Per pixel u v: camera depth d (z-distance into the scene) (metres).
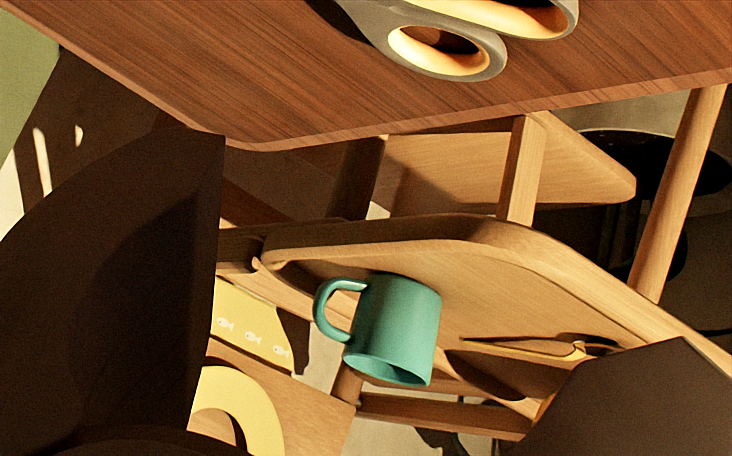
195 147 0.185
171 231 0.166
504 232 0.564
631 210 1.340
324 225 0.678
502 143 0.918
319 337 1.253
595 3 0.350
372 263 0.685
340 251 0.652
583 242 1.625
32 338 0.134
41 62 0.937
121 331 0.163
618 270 1.288
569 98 0.411
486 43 0.375
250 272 0.744
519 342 0.727
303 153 1.099
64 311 0.138
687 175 0.918
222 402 0.997
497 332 0.725
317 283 0.765
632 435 0.128
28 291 0.141
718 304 1.439
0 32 0.914
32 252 0.148
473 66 0.397
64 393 0.126
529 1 0.363
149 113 1.175
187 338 0.188
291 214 1.270
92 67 1.143
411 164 1.026
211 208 0.190
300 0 0.417
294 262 0.746
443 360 0.819
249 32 0.456
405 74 0.441
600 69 0.385
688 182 0.915
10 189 1.049
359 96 0.474
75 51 0.543
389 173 1.066
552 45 0.382
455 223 0.578
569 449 0.124
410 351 0.654
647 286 0.874
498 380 0.841
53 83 1.108
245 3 0.434
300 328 1.238
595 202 0.958
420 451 1.311
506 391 0.848
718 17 0.334
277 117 0.528
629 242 1.315
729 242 1.477
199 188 0.170
